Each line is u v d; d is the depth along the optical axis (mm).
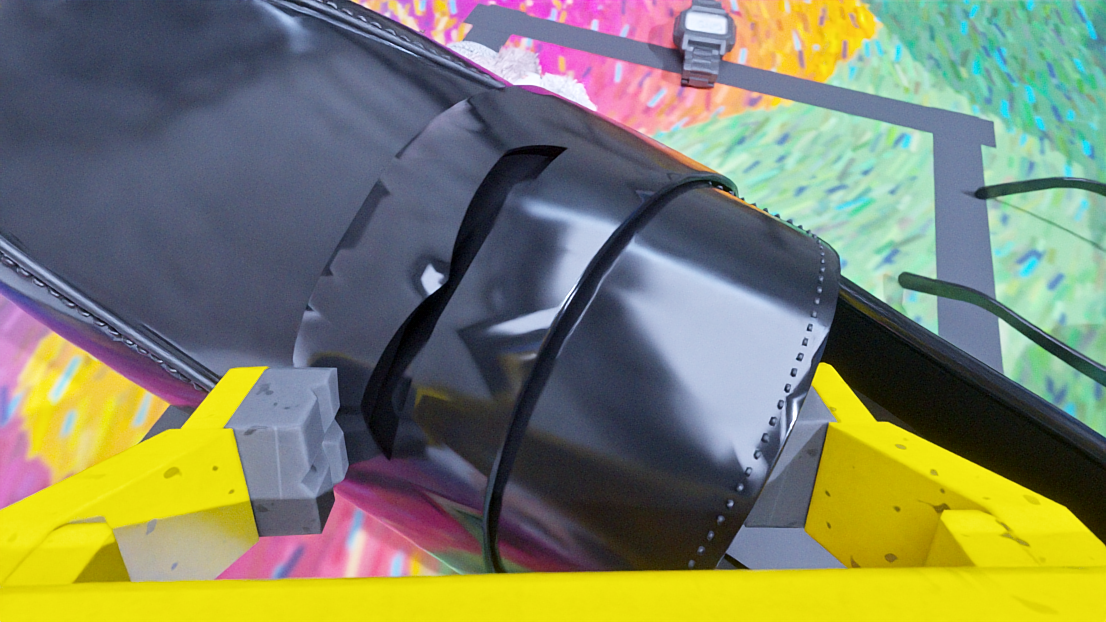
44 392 301
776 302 82
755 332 80
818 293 82
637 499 78
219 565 83
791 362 77
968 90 489
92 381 306
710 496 75
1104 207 418
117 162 115
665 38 510
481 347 84
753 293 83
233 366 111
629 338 83
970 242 392
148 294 115
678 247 88
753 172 420
